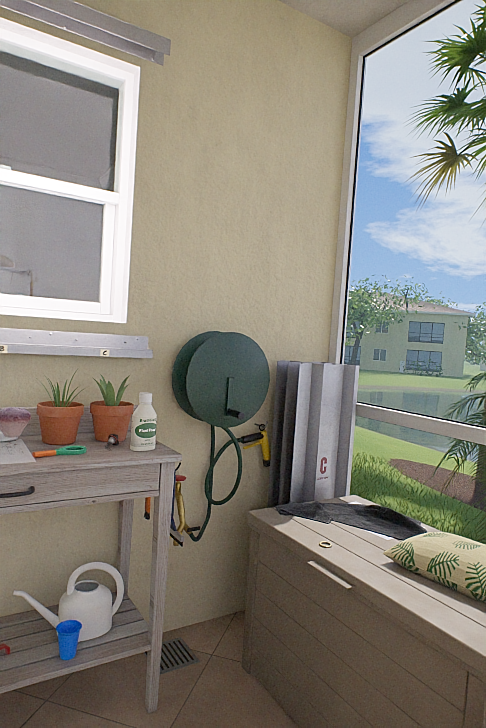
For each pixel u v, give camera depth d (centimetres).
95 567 155.2
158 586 149.7
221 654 182.6
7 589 162.6
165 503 148.5
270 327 209.2
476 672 100.5
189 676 169.7
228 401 180.3
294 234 212.0
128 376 164.8
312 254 217.9
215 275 193.7
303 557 147.0
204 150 187.2
